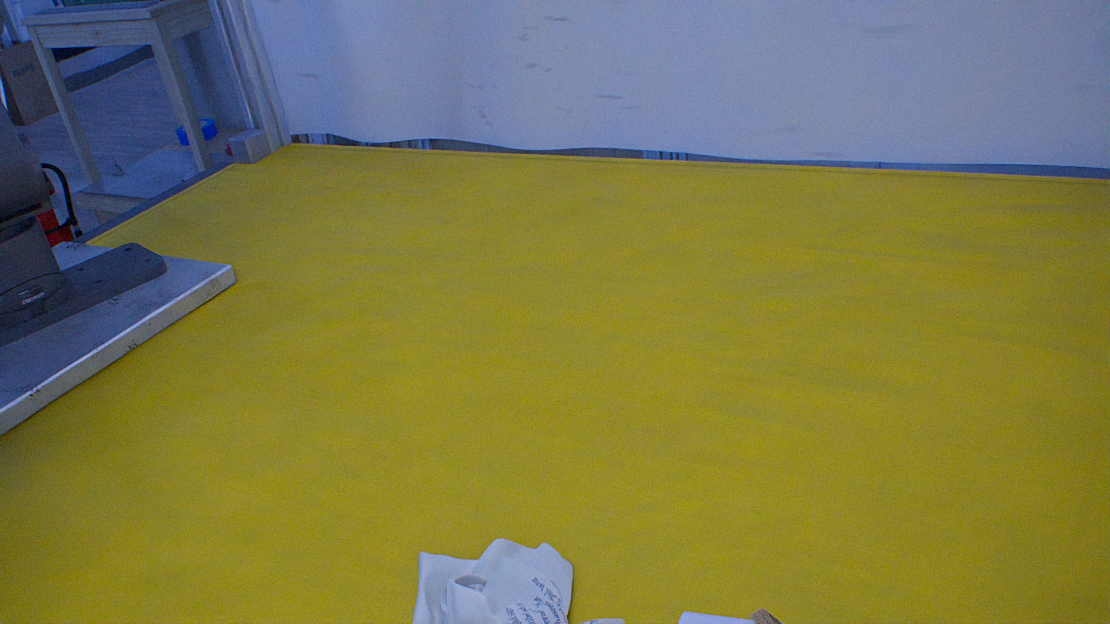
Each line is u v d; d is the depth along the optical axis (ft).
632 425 1.766
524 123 3.048
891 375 1.758
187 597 1.590
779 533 1.475
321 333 2.283
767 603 1.366
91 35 8.795
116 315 2.443
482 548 1.562
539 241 2.499
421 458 1.795
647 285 2.199
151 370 2.278
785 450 1.634
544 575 1.367
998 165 6.682
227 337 2.352
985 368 1.727
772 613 1.349
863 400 1.711
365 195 3.003
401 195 2.949
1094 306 1.826
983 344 1.788
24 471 2.004
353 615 1.488
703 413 1.760
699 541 1.490
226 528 1.724
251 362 2.224
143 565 1.679
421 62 3.222
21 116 16.355
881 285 2.023
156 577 1.646
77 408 2.187
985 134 2.384
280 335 2.312
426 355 2.110
